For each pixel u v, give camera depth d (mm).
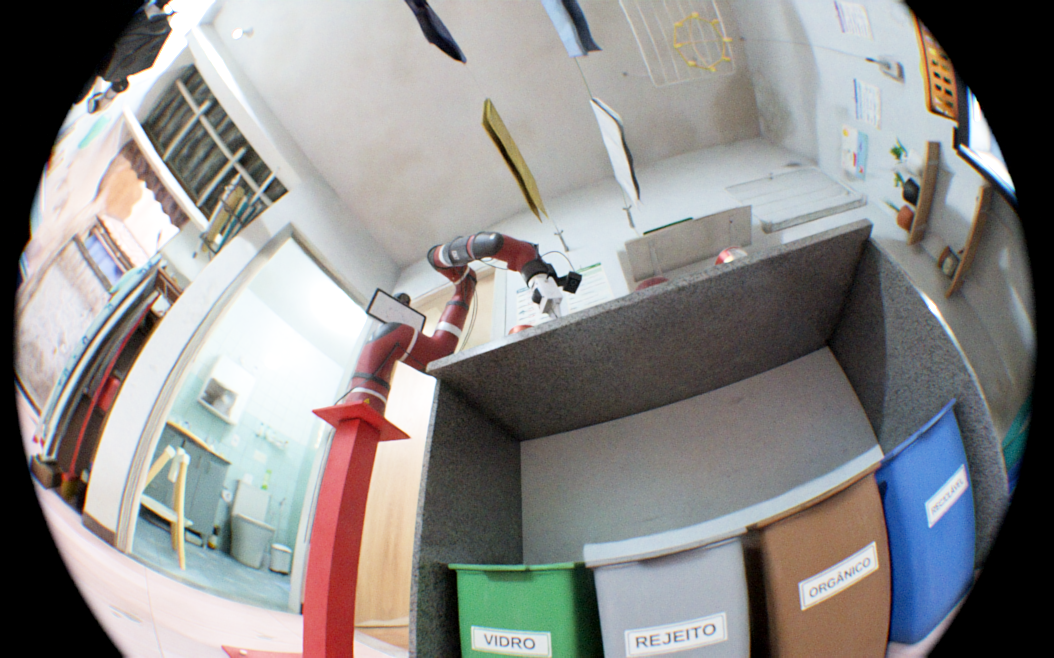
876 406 478
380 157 1874
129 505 329
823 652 125
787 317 616
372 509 1393
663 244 1148
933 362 244
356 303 2109
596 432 969
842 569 202
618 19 1164
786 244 480
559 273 1581
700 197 1477
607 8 1108
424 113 1668
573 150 1929
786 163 1332
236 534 1512
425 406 2150
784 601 234
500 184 2127
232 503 1737
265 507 1998
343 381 1803
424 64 1396
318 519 616
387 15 1064
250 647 303
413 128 1742
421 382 2199
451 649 404
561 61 1433
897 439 374
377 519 1392
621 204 1759
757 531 338
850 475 479
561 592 403
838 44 404
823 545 248
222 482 1550
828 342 704
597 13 1145
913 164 380
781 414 703
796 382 726
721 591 292
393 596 1215
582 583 445
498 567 449
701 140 1782
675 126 1728
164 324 721
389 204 2179
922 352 282
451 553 551
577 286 948
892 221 723
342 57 1231
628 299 591
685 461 779
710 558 333
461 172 2036
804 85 875
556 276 942
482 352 687
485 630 394
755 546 357
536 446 1033
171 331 755
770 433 692
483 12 1148
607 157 1962
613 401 870
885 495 239
